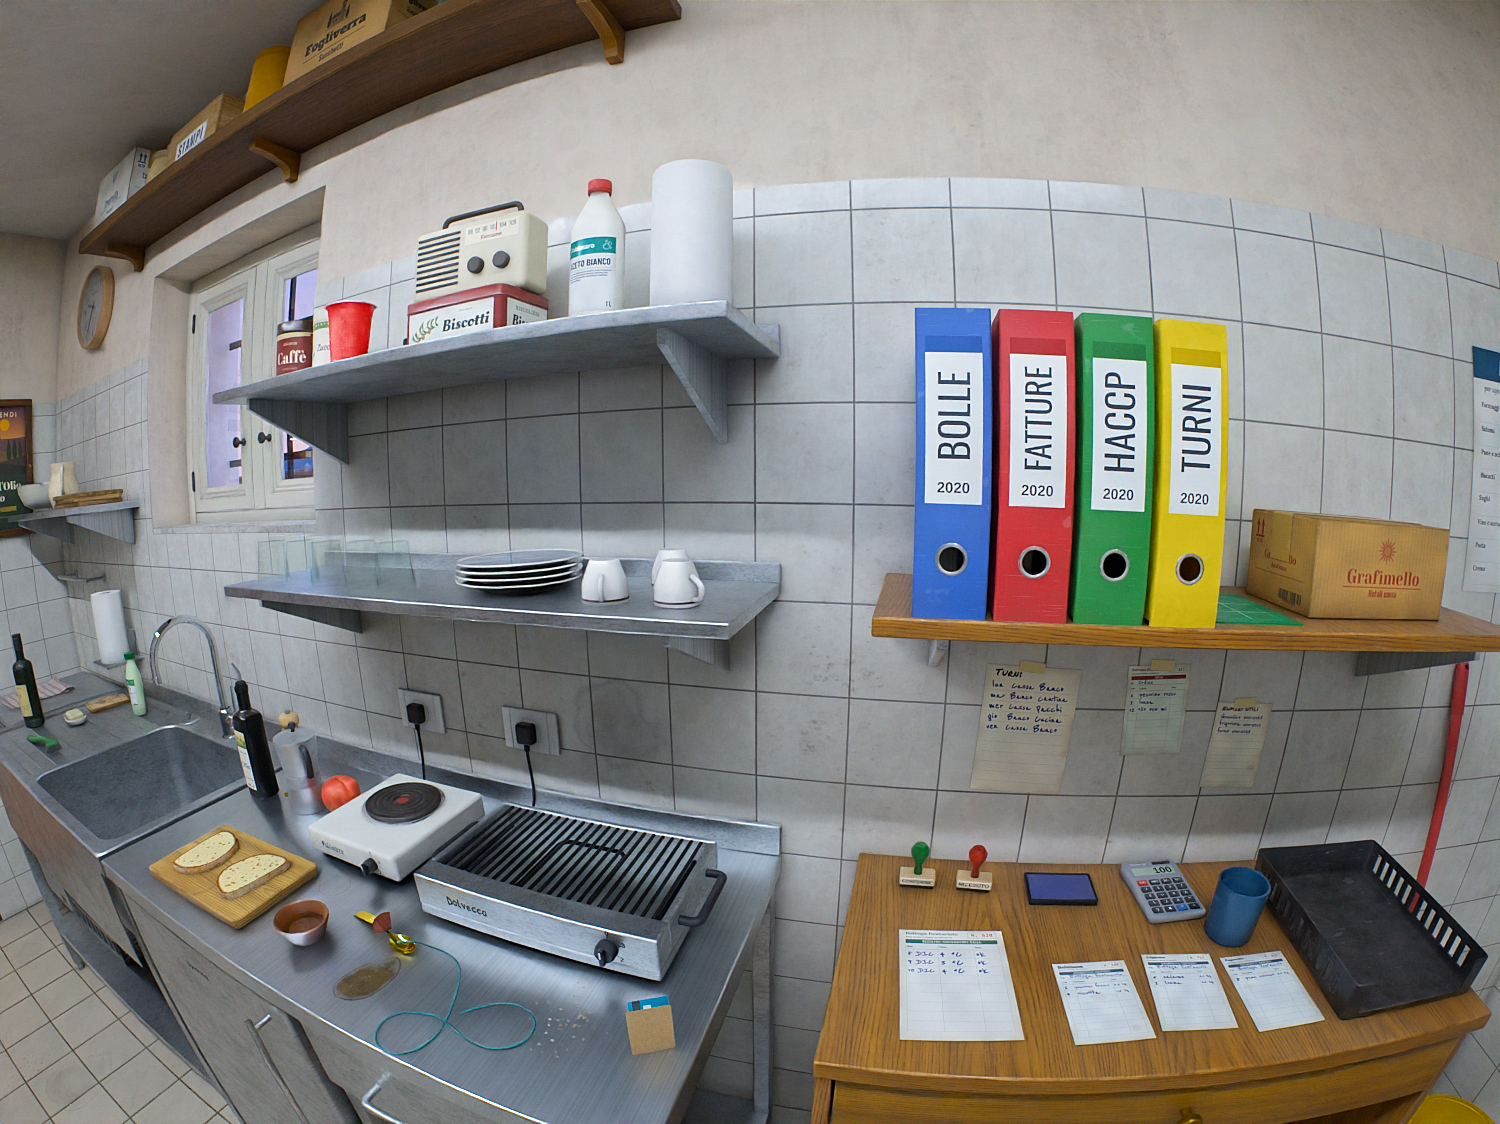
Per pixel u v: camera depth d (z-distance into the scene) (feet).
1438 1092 2.458
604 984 2.439
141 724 4.550
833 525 3.159
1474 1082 2.128
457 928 2.705
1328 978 1.765
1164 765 2.922
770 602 3.064
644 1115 1.770
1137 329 1.828
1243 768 2.803
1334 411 2.412
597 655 3.601
